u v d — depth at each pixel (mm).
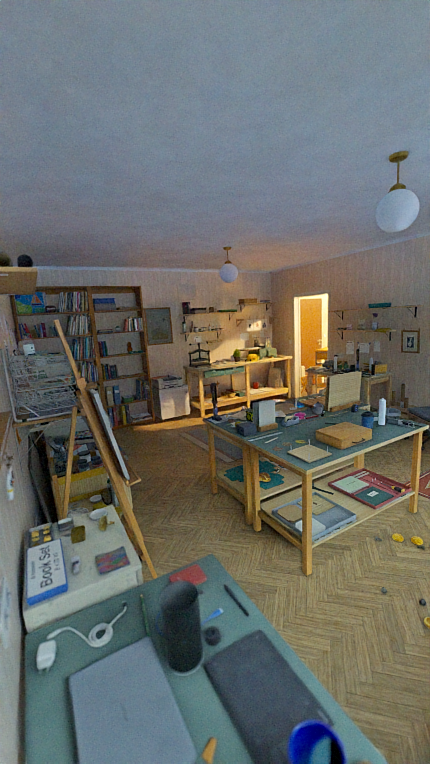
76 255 4234
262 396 6396
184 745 685
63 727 744
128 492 2877
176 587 903
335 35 1108
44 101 1344
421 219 3507
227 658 871
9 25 993
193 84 1305
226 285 6325
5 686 735
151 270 5569
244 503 2716
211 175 2149
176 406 5675
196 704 776
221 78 1281
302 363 7563
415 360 4468
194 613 831
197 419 5676
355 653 1608
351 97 1441
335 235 4020
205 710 763
